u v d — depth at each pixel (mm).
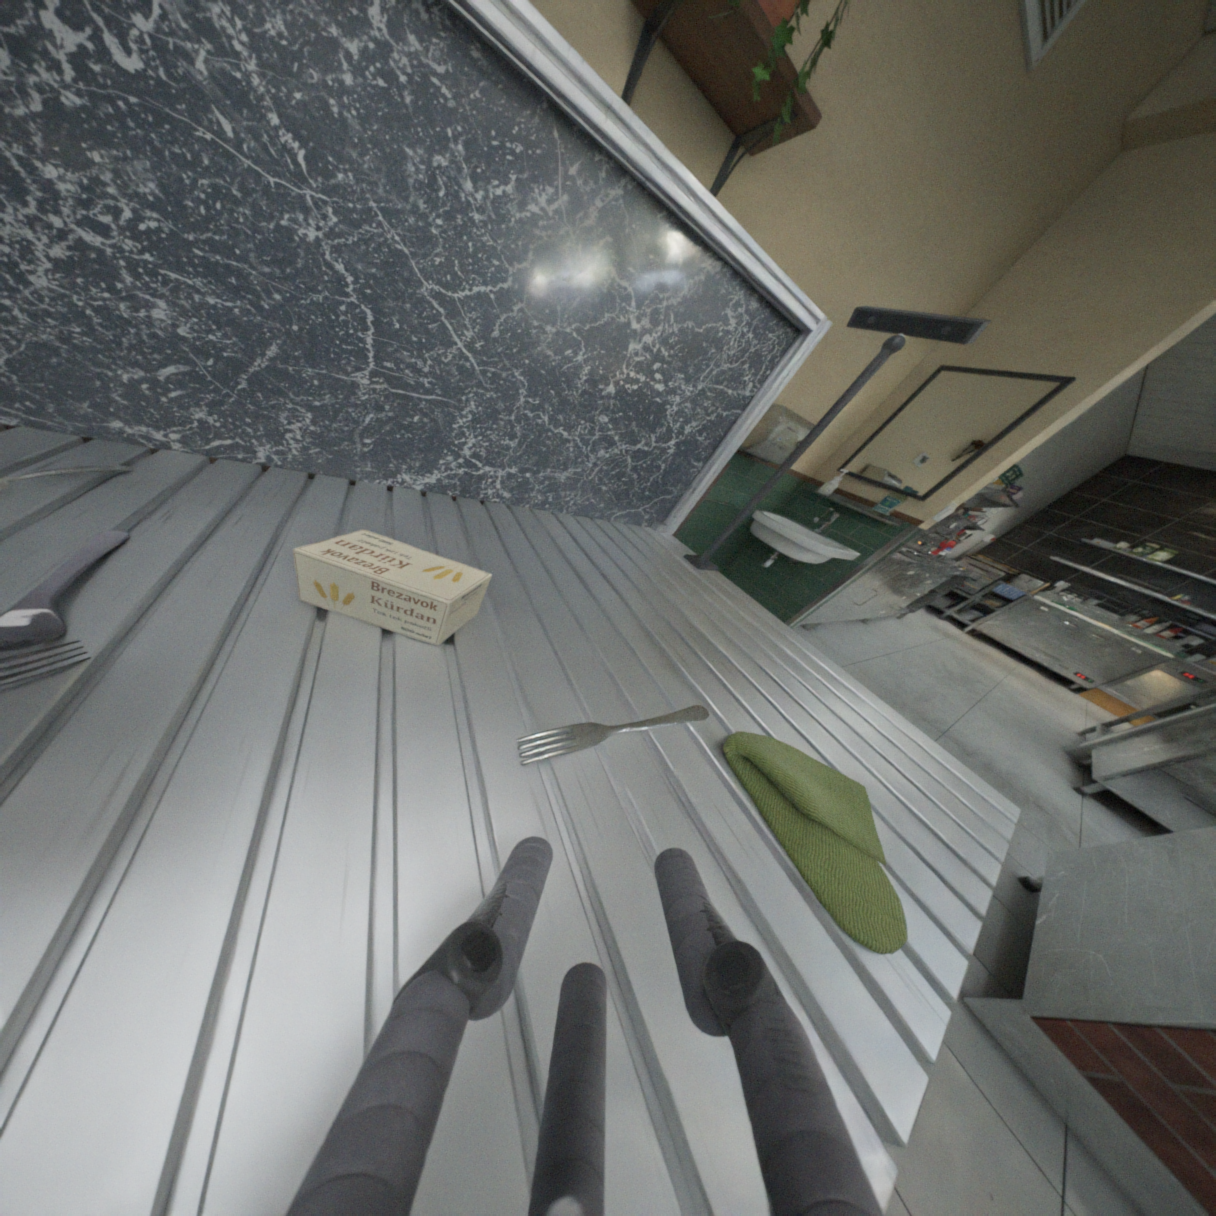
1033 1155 633
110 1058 110
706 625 513
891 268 1146
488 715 260
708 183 814
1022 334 1288
